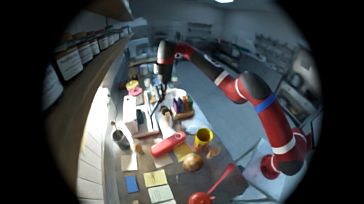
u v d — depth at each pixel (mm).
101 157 360
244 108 2096
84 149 261
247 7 2125
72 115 74
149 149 539
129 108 553
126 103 582
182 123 686
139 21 1963
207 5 3000
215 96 2358
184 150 546
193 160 446
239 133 1625
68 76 117
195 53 517
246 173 496
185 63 3789
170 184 403
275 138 255
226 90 478
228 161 490
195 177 433
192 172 454
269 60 2485
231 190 365
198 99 2254
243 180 395
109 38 354
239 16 2799
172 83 968
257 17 2157
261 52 2683
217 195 355
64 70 105
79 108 88
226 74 472
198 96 2330
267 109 269
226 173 436
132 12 2431
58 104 84
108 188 278
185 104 684
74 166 52
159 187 385
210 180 418
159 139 591
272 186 384
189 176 438
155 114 734
